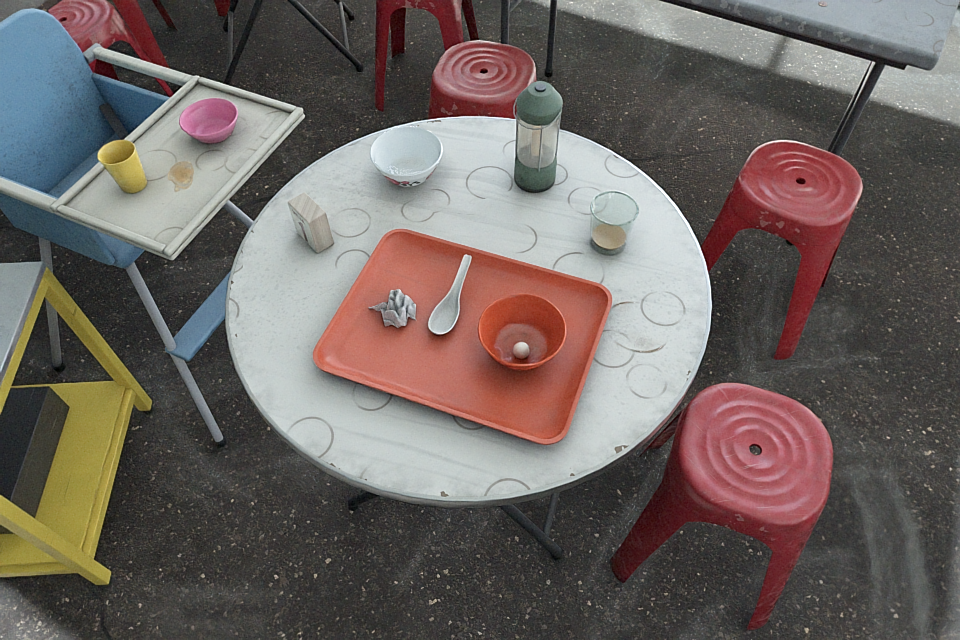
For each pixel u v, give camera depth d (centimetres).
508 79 198.2
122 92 159.7
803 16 162.9
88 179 134.6
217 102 142.5
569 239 125.1
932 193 232.9
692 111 257.9
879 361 196.6
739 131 251.4
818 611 159.5
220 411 190.3
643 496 175.3
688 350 111.6
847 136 186.7
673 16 292.1
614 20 291.0
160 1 303.2
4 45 140.2
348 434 104.1
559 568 165.6
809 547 167.6
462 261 116.6
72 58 154.6
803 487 129.3
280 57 279.6
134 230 128.2
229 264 219.4
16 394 164.9
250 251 124.5
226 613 160.8
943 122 252.7
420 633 157.9
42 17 145.3
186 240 126.9
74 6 221.3
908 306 207.1
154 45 265.3
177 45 285.0
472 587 163.4
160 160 138.6
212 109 143.1
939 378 193.3
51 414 166.3
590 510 173.4
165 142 141.6
